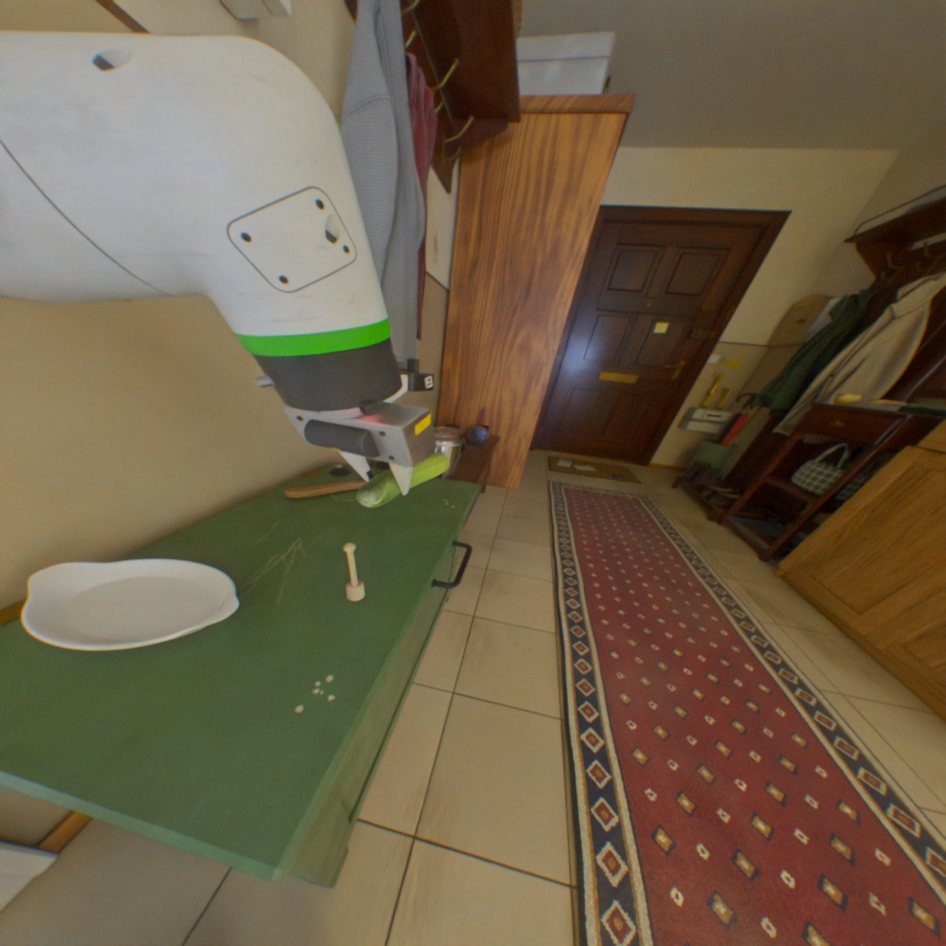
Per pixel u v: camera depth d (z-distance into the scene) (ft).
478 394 5.395
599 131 3.477
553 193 3.825
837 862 1.679
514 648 2.778
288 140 0.422
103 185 0.407
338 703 0.851
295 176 0.446
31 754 0.691
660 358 7.540
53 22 0.920
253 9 1.284
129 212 0.432
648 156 5.784
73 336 1.123
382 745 1.733
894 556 3.004
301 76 0.424
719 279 6.533
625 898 1.486
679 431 8.376
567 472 7.759
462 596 3.330
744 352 7.141
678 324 7.102
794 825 1.807
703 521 5.774
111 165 0.395
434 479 2.492
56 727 0.741
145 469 1.451
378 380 0.743
